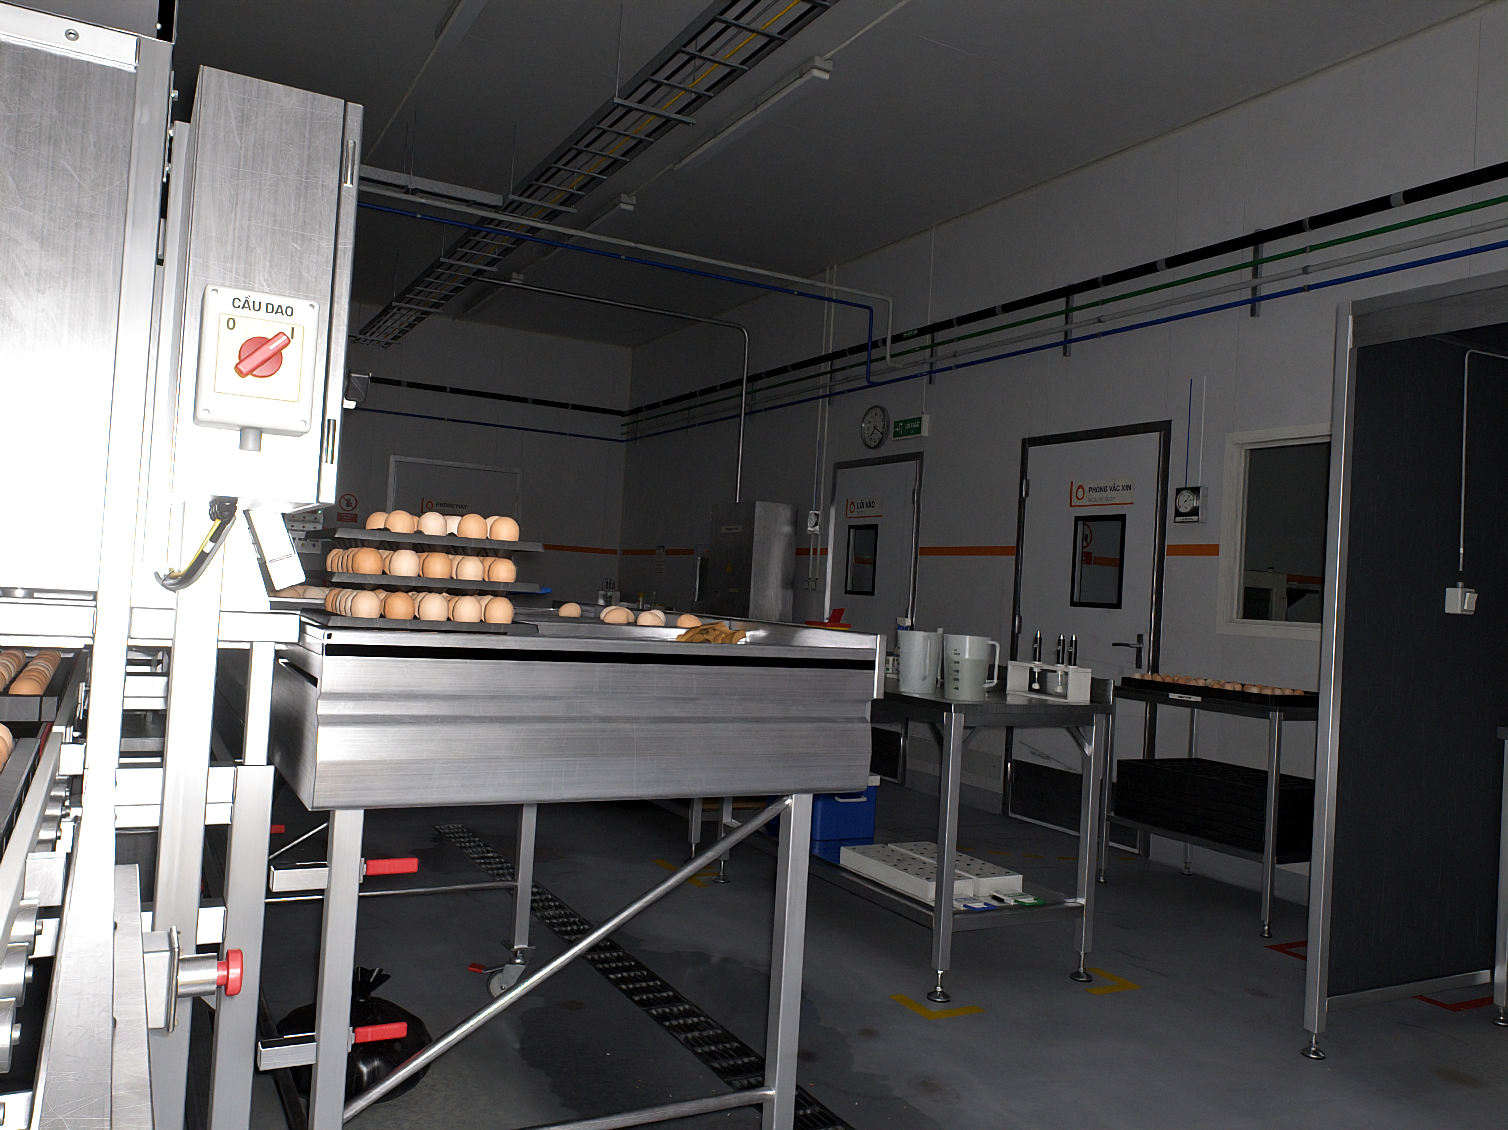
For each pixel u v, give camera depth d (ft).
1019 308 21.782
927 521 24.256
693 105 16.354
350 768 4.880
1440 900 11.302
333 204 4.250
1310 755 16.208
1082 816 12.298
